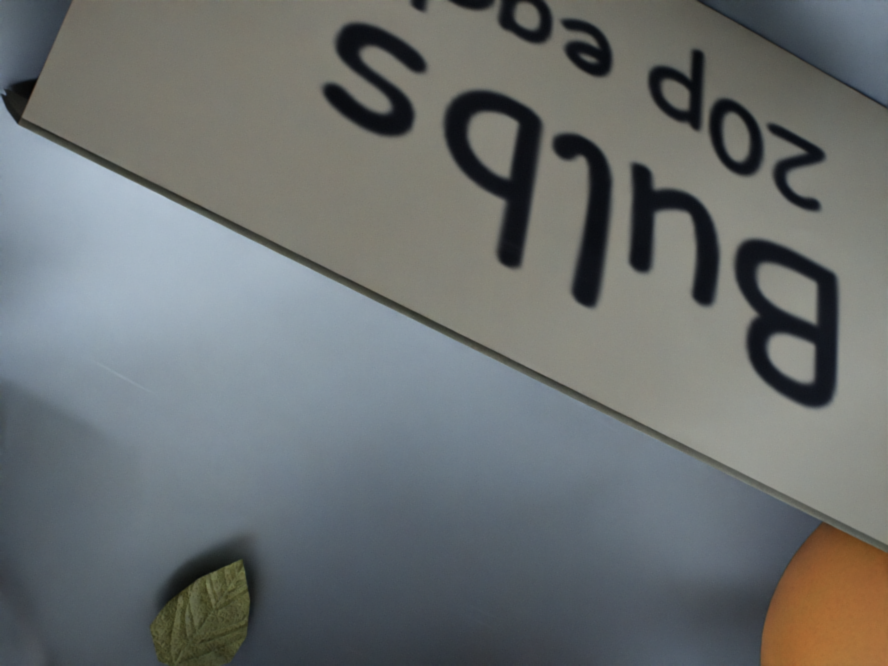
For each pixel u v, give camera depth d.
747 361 0.220
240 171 0.199
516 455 0.284
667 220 0.227
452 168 0.214
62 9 0.254
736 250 0.230
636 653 0.300
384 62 0.219
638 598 0.295
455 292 0.204
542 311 0.209
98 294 0.271
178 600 0.287
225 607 0.289
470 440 0.283
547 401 0.281
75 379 0.276
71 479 0.283
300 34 0.215
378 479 0.285
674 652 0.300
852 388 0.226
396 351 0.276
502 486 0.286
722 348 0.219
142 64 0.201
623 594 0.295
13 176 0.263
